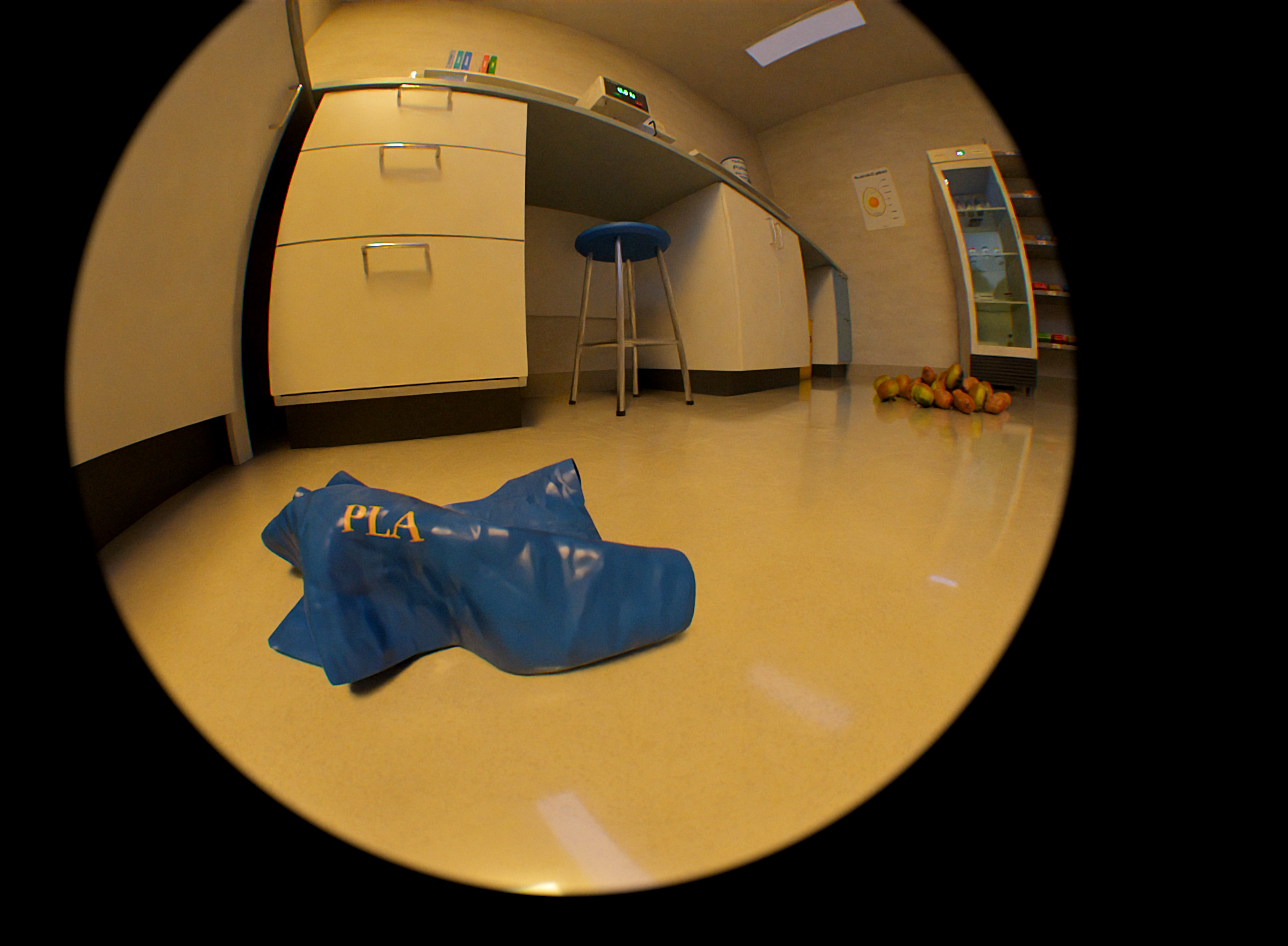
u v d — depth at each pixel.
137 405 0.087
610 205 1.246
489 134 0.549
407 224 0.500
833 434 0.459
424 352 0.543
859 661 0.063
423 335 0.539
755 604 0.138
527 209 1.219
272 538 0.127
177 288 0.151
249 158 0.229
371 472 0.391
